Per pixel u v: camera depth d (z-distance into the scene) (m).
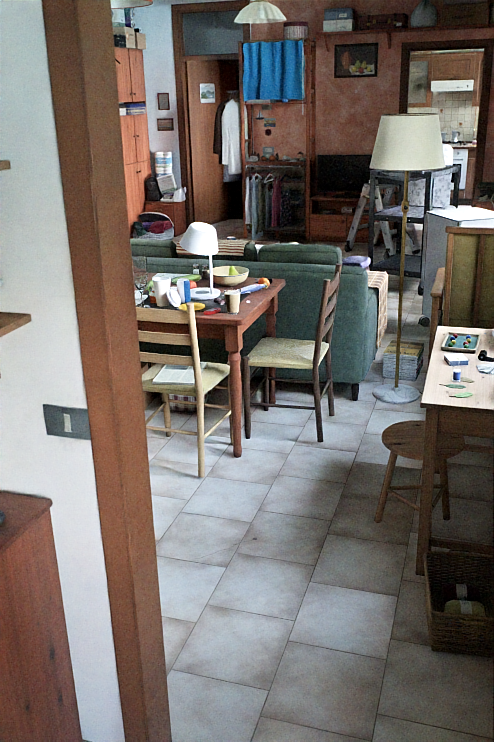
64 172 1.436
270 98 8.505
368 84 8.510
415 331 5.552
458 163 11.036
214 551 2.964
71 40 1.340
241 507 3.271
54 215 1.483
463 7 7.726
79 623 1.866
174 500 3.343
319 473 3.542
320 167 8.746
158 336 3.300
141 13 9.008
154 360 3.367
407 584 2.734
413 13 7.943
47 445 1.696
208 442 3.888
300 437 3.914
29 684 1.715
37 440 1.700
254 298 3.725
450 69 10.856
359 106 8.623
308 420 4.113
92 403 1.607
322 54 8.548
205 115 9.700
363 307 4.111
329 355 3.997
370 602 2.644
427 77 10.988
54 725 1.842
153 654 1.910
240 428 3.664
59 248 1.506
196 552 2.961
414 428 2.947
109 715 1.952
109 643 1.859
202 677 2.327
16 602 1.635
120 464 1.642
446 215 5.189
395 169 3.790
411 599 2.653
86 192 1.436
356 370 4.236
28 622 1.689
